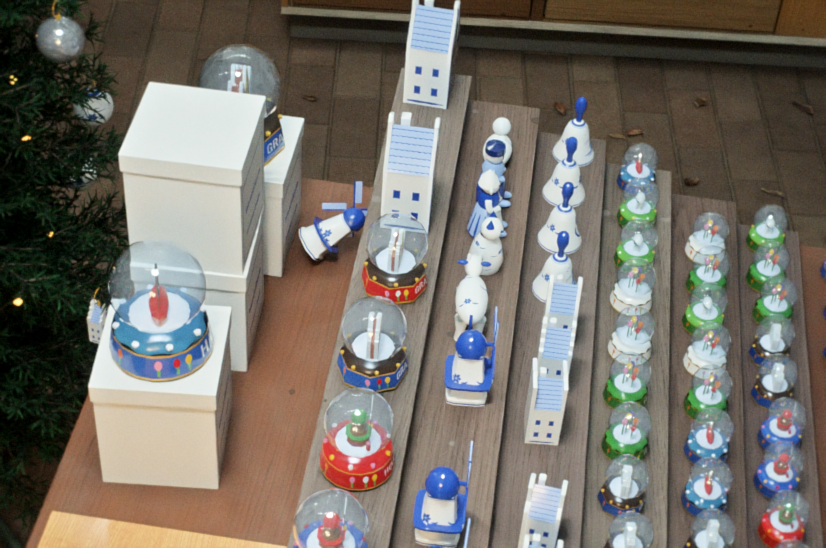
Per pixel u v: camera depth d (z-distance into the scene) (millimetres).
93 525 1619
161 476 1655
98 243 2094
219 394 1613
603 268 1801
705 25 3365
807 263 1991
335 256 1949
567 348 1565
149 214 1645
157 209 1639
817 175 3224
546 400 1514
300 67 3399
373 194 1708
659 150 3254
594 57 3492
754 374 1789
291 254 1947
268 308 1874
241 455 1702
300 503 1387
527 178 1801
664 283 1788
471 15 3365
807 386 1780
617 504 1521
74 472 1671
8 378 2244
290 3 3353
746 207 3133
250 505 1652
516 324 1673
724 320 1800
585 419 1578
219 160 1593
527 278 1728
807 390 1775
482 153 1831
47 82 1979
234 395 1767
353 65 3416
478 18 3369
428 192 1626
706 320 1767
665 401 1651
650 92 3406
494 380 1561
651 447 1602
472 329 1499
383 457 1395
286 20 3530
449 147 1777
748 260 1935
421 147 1610
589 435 1610
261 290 1853
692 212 1941
